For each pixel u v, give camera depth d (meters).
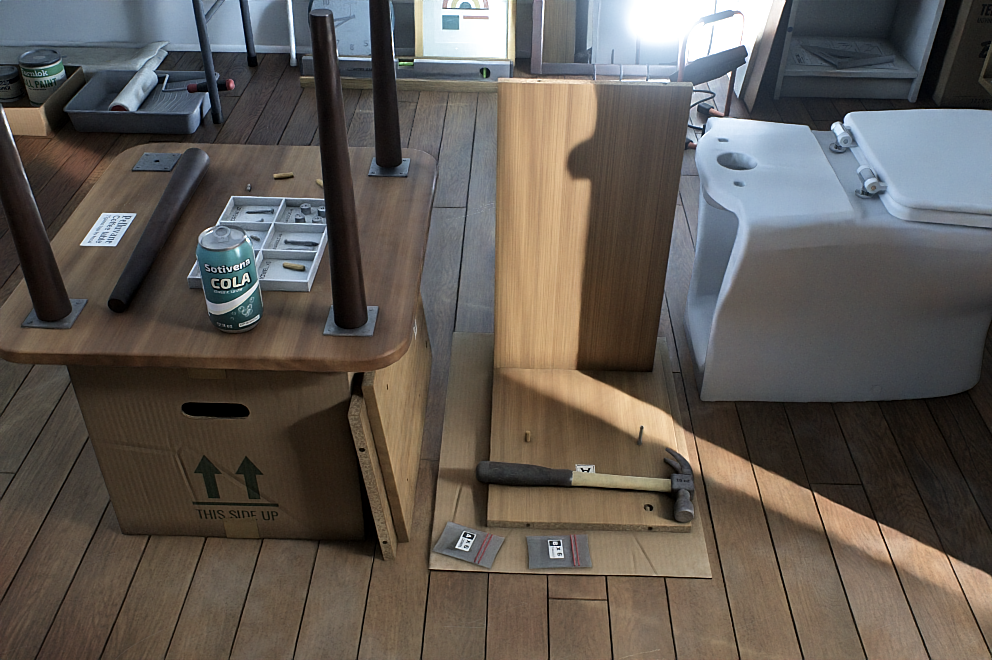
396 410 1.351
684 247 2.047
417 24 2.805
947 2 2.613
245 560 1.358
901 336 1.572
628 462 1.495
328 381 1.205
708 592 1.322
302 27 2.887
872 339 1.573
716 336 1.569
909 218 1.374
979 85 2.611
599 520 1.398
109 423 1.258
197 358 1.123
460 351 1.744
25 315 1.180
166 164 1.500
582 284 1.566
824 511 1.444
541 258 1.538
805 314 1.541
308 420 1.246
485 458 1.523
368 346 1.137
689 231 2.108
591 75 2.809
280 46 2.923
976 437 1.580
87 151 2.381
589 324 1.615
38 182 2.249
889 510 1.448
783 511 1.444
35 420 1.589
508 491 1.442
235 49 2.926
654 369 1.680
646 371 1.674
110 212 1.384
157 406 1.237
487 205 2.184
